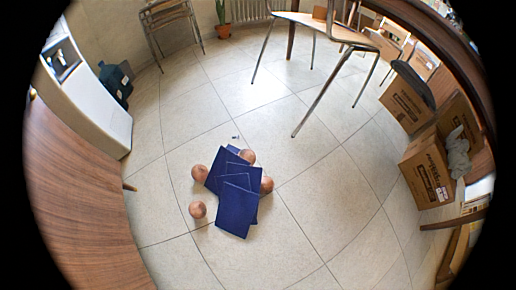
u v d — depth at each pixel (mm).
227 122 662
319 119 672
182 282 302
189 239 409
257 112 690
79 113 200
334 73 349
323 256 375
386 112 728
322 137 621
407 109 572
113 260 116
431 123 411
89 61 356
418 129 587
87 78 226
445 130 286
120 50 710
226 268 361
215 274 343
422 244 249
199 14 977
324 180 525
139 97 818
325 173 539
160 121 680
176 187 508
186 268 342
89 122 268
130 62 920
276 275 348
